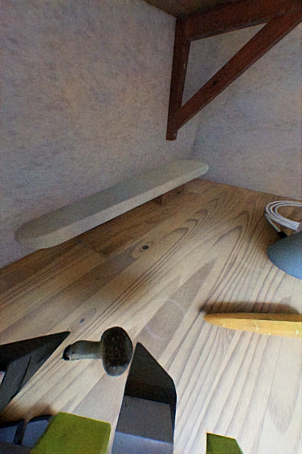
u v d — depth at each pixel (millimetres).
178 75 243
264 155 366
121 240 268
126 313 186
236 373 142
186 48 220
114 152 265
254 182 427
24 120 159
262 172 396
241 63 197
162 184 258
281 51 247
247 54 189
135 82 216
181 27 203
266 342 160
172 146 379
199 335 166
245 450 110
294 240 206
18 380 78
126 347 105
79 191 264
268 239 280
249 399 129
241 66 199
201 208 369
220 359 150
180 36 210
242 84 300
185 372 143
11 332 172
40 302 199
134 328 173
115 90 203
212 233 297
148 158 342
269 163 372
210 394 132
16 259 259
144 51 199
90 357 107
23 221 226
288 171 362
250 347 157
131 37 179
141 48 194
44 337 105
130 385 65
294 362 147
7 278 228
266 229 302
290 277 218
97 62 171
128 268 237
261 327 150
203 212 355
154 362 88
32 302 199
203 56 273
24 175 190
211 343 160
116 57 181
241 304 191
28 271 237
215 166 459
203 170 323
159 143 336
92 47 161
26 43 130
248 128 346
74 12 138
